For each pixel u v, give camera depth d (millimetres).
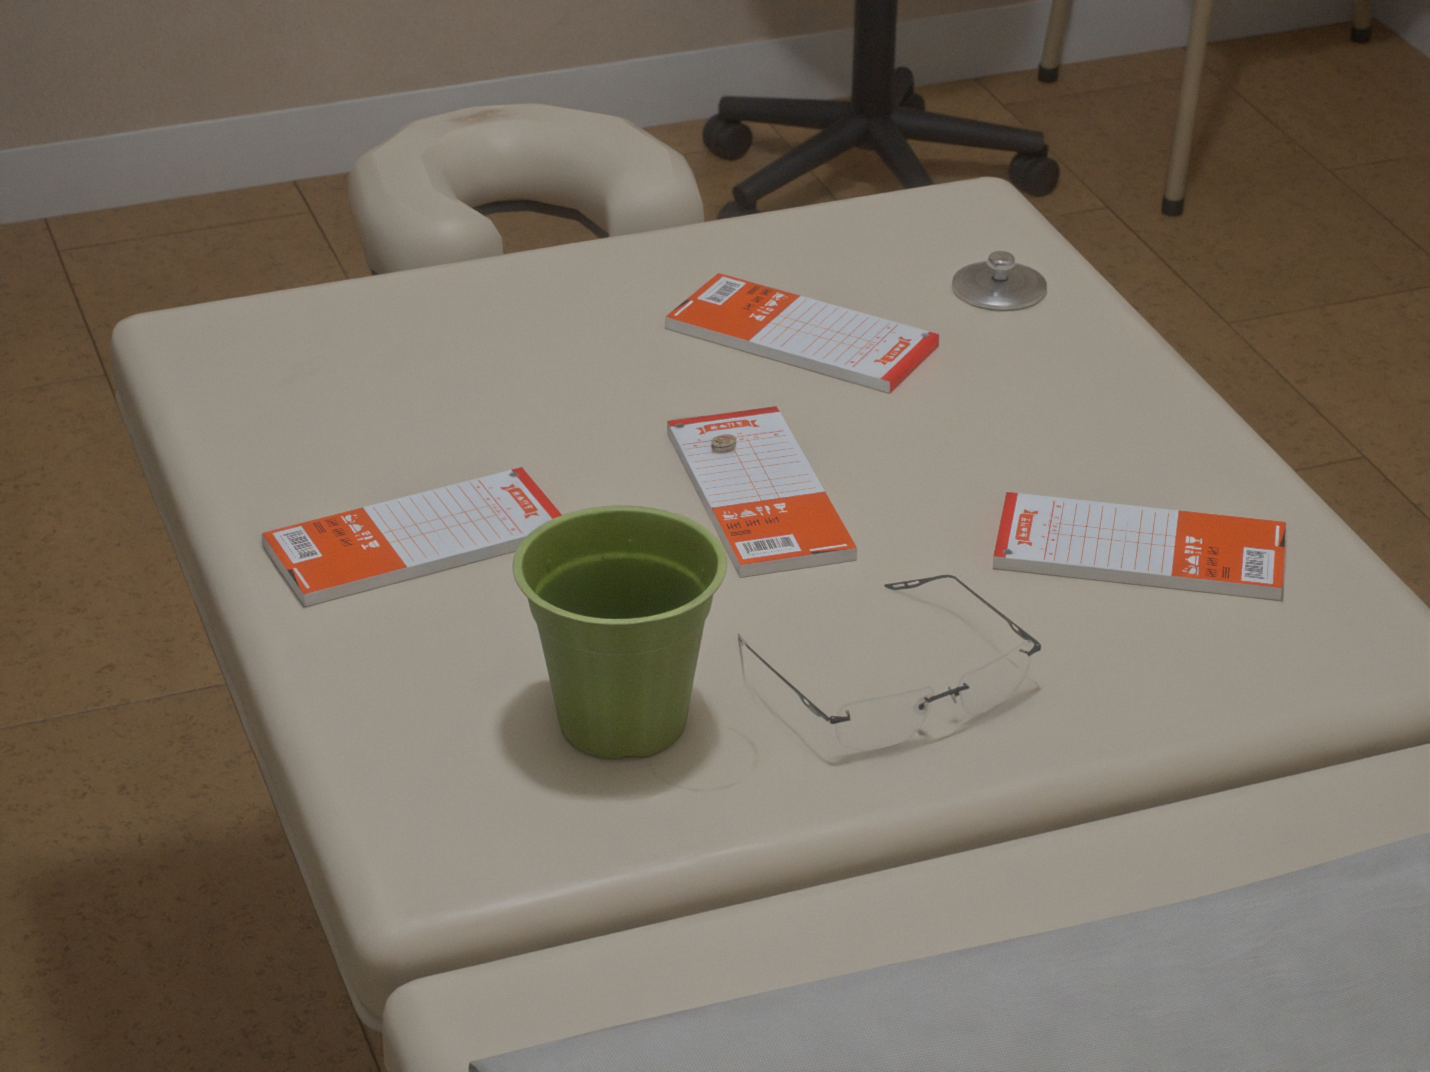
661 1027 1468
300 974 2472
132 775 2690
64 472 3110
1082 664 1782
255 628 1808
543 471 1954
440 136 2395
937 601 1835
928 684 1764
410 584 1845
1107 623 1817
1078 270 2189
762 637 1802
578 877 1616
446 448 1977
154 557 2980
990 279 2159
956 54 3904
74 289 3434
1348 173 3710
